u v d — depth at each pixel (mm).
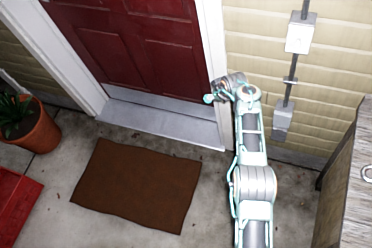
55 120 2395
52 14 1658
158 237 1912
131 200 2030
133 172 2111
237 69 1290
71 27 1714
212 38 1151
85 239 1975
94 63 1989
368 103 1115
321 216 1486
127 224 1975
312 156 1820
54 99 2369
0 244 1923
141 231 1943
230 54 1234
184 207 1955
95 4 1497
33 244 2010
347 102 1254
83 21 1626
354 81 1138
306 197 1882
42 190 2163
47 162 2250
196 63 1656
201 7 1058
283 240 1801
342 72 1126
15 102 1977
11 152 2332
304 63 1133
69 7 1558
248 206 725
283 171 1968
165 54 1655
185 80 1821
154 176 2075
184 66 1696
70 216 2053
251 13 1019
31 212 2106
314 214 1835
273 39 1094
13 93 2572
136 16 1456
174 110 2223
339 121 1403
